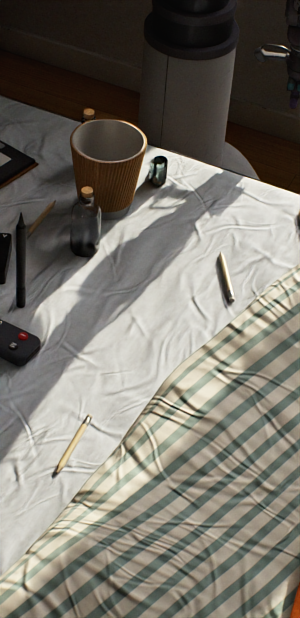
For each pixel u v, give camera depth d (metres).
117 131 1.854
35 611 1.261
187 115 2.184
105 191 1.814
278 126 2.977
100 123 1.846
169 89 2.158
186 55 2.105
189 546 1.364
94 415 1.588
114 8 2.993
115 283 1.764
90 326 1.701
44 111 2.053
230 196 1.915
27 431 1.562
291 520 1.408
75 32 3.082
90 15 3.034
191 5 2.068
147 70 2.174
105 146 1.869
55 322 1.702
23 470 1.518
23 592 1.271
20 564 1.313
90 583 1.293
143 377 1.640
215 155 2.271
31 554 1.327
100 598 1.288
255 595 1.335
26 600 1.266
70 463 1.530
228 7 2.097
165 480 1.429
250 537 1.385
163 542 1.358
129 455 1.467
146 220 1.864
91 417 1.577
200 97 2.163
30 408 1.590
